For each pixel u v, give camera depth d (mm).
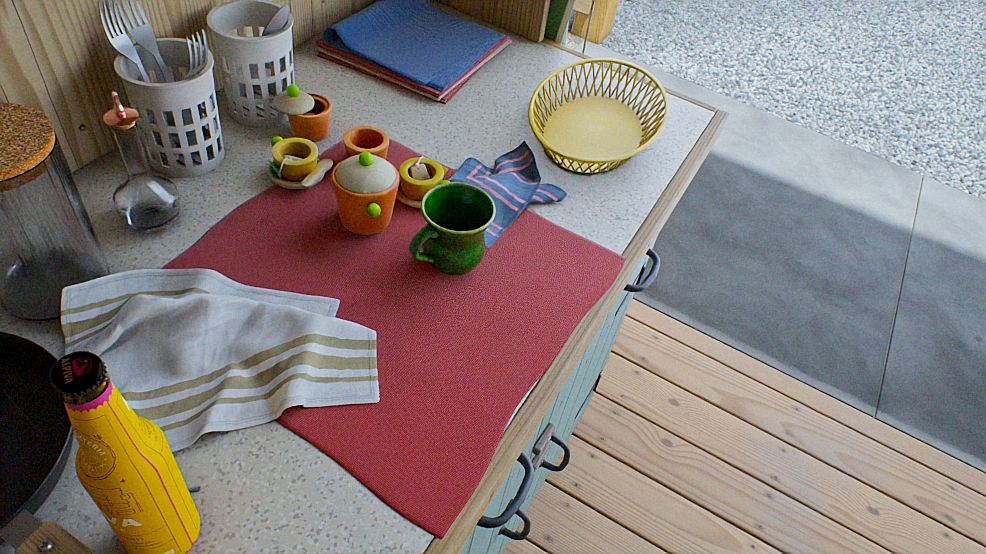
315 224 804
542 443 1034
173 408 622
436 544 572
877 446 1799
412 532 576
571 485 1611
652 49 3099
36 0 683
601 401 1781
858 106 3001
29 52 700
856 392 1913
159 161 813
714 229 2306
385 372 679
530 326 743
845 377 1944
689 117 1069
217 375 647
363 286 750
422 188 823
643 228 877
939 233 2458
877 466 1758
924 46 3520
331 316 715
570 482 1616
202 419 608
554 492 1592
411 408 655
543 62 1122
